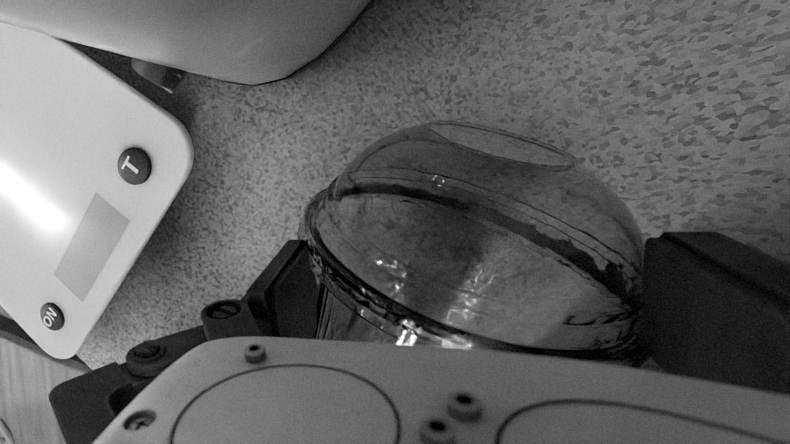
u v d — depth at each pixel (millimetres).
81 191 234
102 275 238
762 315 66
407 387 56
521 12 144
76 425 91
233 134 214
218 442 56
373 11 170
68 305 256
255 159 211
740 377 71
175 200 238
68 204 240
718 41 126
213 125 219
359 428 51
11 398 579
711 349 76
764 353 67
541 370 53
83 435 88
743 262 74
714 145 130
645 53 132
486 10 149
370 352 68
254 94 205
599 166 142
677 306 82
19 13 72
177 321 253
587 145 142
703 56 128
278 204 210
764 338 66
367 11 171
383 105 176
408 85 169
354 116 184
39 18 75
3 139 257
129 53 114
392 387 57
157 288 256
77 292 250
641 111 135
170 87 183
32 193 253
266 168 209
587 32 137
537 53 144
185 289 246
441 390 53
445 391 53
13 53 240
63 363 510
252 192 215
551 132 147
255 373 70
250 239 221
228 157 218
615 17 134
